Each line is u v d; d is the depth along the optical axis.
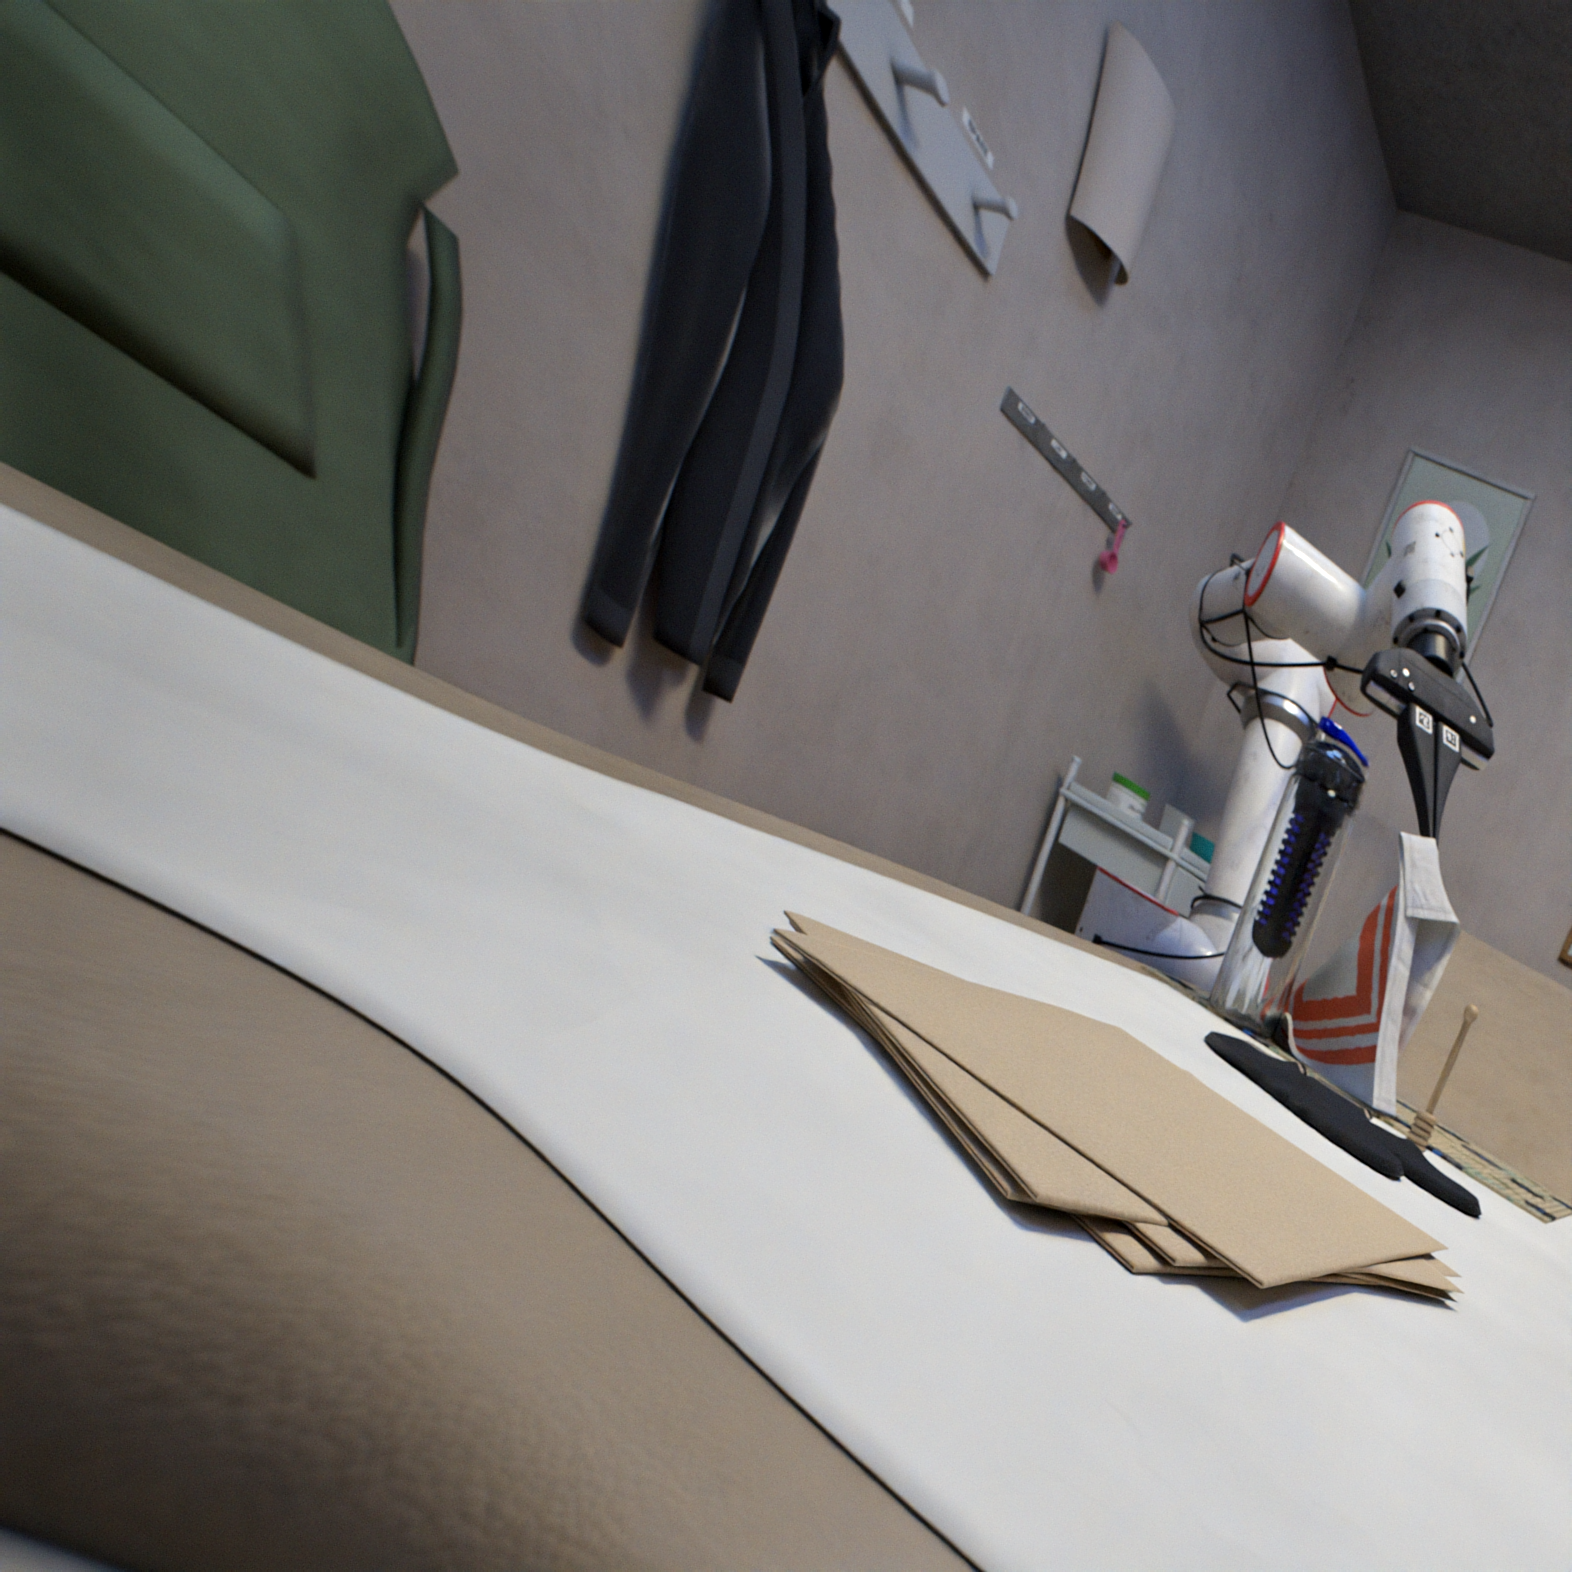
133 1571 0.110
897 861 2.093
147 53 1.102
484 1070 0.167
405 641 1.253
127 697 0.246
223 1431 0.112
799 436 1.476
